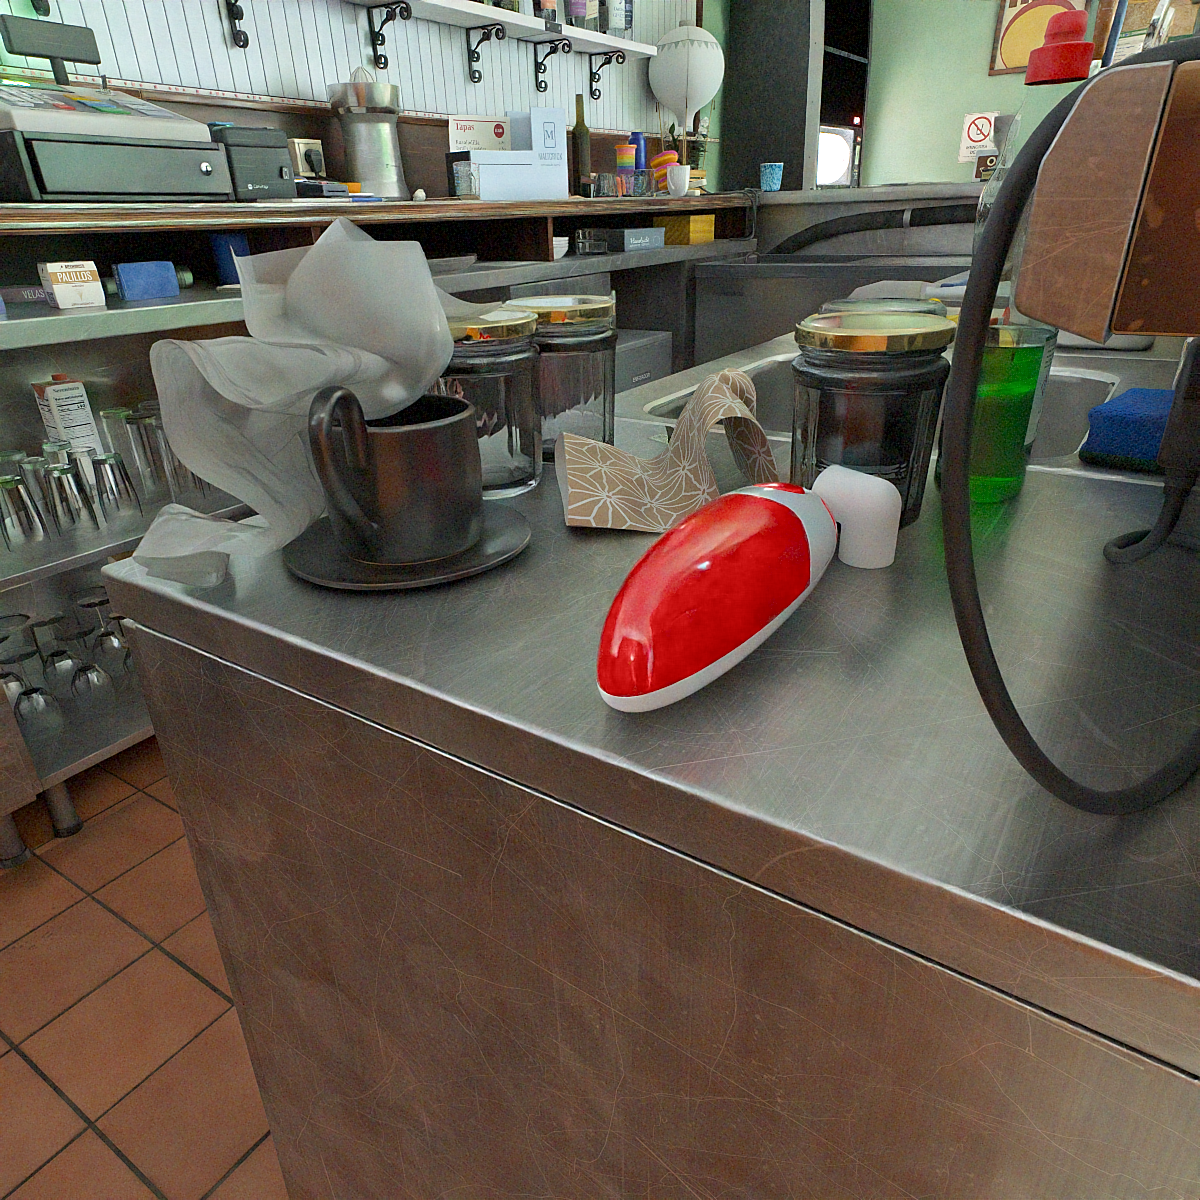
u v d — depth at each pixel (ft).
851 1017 0.904
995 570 1.419
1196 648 1.164
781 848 0.869
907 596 1.337
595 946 1.118
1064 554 1.473
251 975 1.881
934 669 1.129
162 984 4.119
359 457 1.362
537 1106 1.367
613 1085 1.217
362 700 1.213
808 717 1.032
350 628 1.286
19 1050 3.841
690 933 1.000
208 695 1.487
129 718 5.362
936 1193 0.930
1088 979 0.730
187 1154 3.389
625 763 0.961
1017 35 12.446
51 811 5.035
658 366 9.621
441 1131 1.613
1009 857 0.809
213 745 1.552
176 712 1.588
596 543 1.583
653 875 0.999
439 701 1.110
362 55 7.545
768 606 1.094
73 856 4.957
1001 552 1.489
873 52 13.515
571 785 1.021
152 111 5.026
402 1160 1.777
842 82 12.709
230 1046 3.804
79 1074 3.717
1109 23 5.358
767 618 1.097
